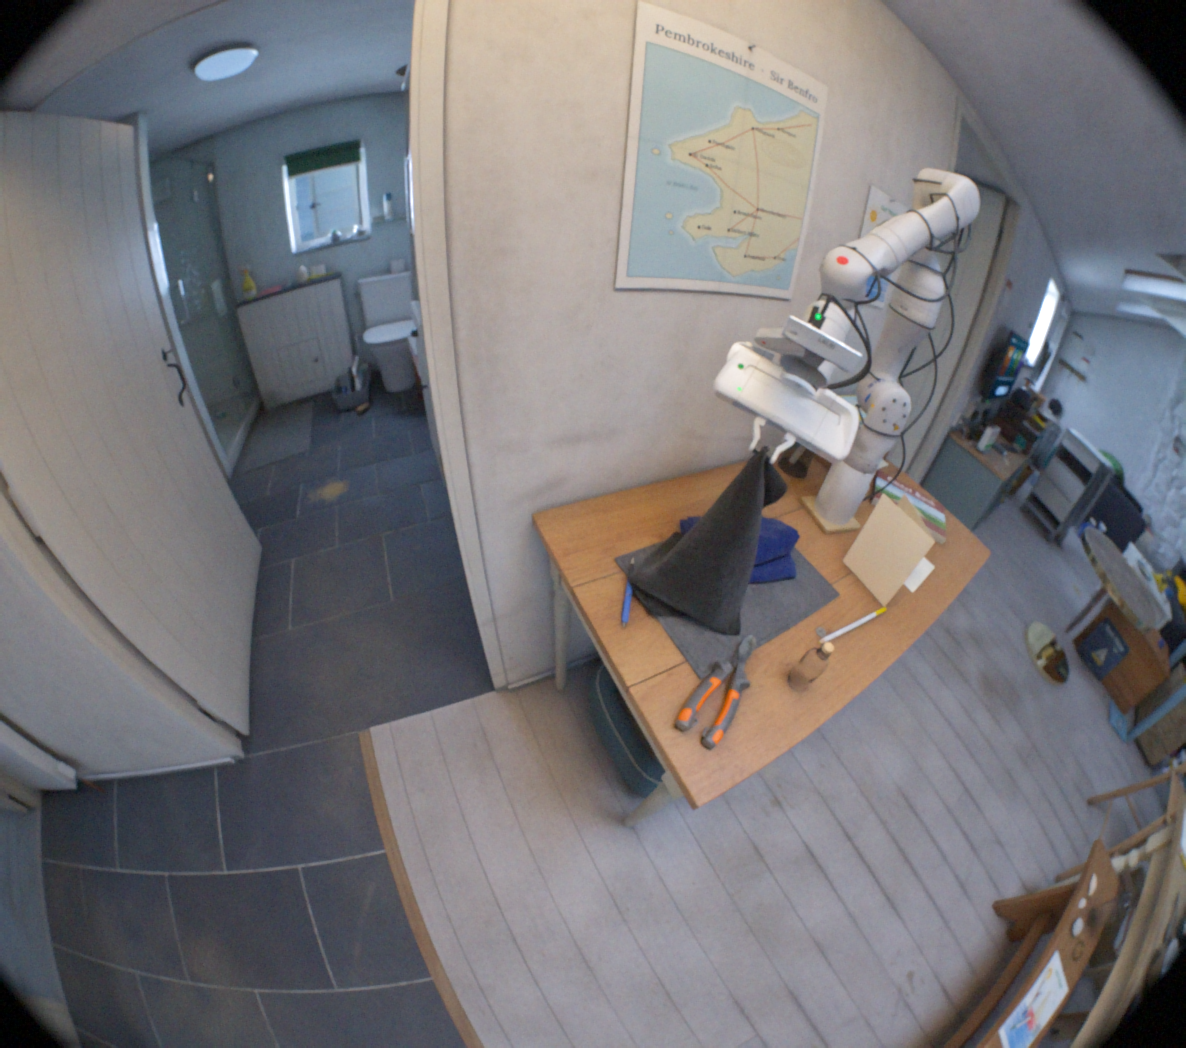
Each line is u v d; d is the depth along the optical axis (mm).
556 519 793
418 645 1380
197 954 419
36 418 326
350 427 2435
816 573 716
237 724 978
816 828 942
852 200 582
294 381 2665
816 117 427
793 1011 512
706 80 358
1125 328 1384
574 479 813
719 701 539
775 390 488
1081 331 2002
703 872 880
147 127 602
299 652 1297
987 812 831
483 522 787
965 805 881
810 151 480
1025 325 1431
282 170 1696
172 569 866
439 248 440
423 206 393
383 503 1912
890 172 544
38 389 320
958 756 1030
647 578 631
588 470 813
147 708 654
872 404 626
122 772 731
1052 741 946
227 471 1984
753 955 676
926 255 438
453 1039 478
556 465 771
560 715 1237
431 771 1068
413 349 2190
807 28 281
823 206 578
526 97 332
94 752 617
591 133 394
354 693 1218
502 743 1156
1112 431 1973
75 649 449
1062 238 844
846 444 460
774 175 505
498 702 1255
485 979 635
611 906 815
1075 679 1145
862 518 852
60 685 451
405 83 871
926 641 1433
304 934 620
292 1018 392
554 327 586
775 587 688
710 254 585
